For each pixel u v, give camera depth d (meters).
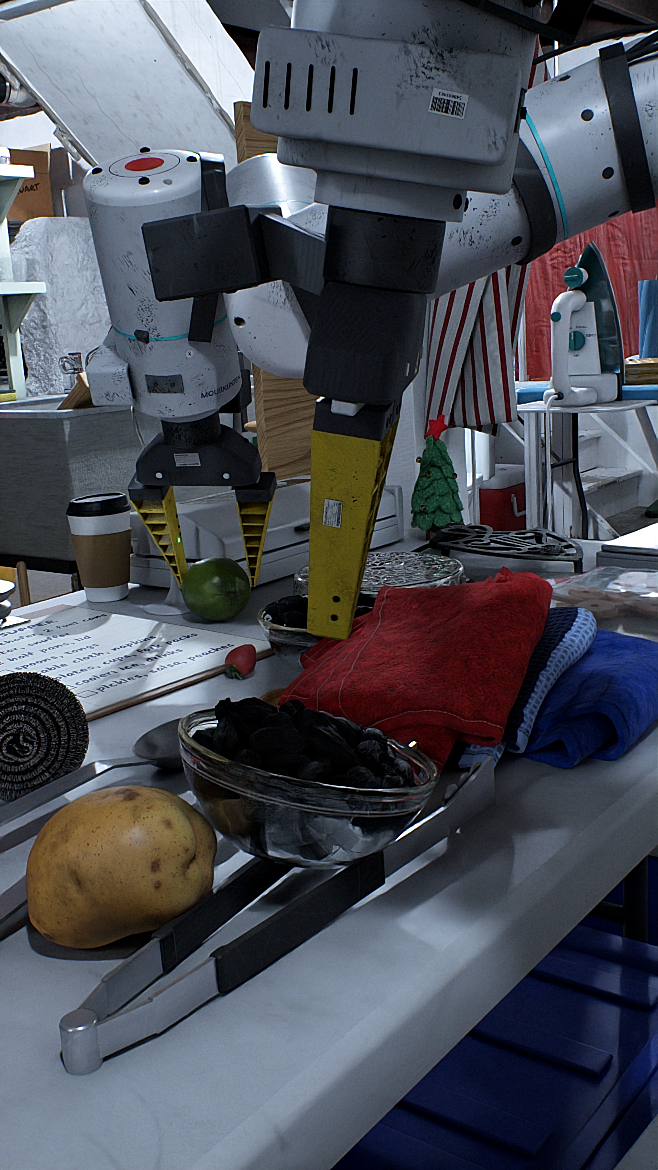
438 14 0.432
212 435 1.023
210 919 0.547
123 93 4.785
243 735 0.560
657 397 2.113
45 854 0.528
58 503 2.801
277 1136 0.424
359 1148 0.937
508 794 0.691
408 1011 0.492
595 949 1.205
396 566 1.196
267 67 0.430
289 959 0.528
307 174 0.925
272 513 1.290
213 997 0.502
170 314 0.920
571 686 0.765
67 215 6.592
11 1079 0.455
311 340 0.474
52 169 6.670
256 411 1.546
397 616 0.844
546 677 0.761
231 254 0.485
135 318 0.926
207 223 0.483
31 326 6.053
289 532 1.281
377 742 0.598
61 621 1.144
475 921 0.551
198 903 0.541
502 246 0.816
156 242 0.488
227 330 0.962
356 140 0.433
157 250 0.489
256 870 0.578
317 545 0.532
